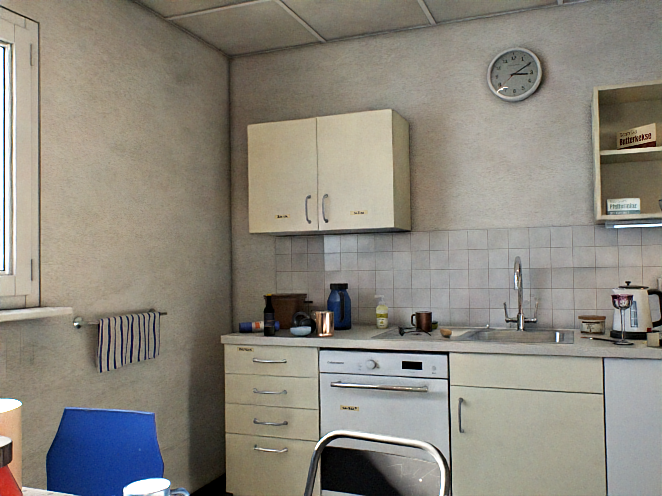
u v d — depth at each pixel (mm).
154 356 2826
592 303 2910
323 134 3092
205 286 3372
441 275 3174
